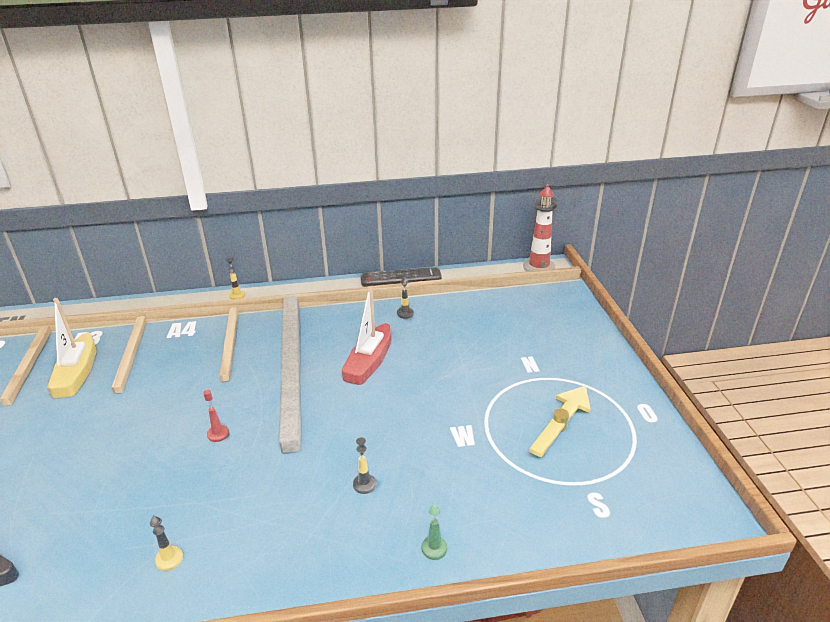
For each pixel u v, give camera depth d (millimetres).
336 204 1320
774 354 1693
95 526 872
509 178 1346
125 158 1211
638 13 1207
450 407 1054
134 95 1153
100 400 1085
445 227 1396
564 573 772
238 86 1172
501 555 822
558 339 1203
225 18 1107
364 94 1213
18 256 1285
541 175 1353
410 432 1008
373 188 1312
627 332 1188
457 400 1068
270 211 1314
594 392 1078
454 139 1288
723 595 890
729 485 910
